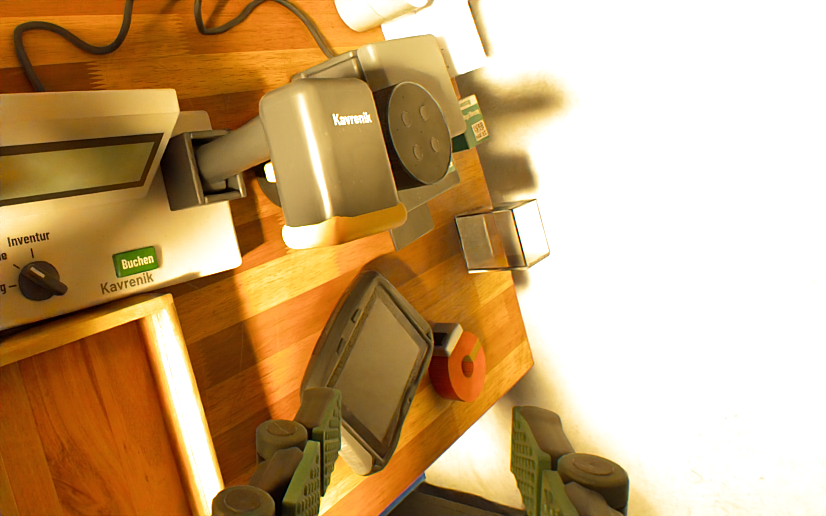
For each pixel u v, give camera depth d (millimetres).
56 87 431
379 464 503
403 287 627
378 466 505
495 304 737
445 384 611
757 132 863
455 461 1441
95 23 461
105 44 463
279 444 164
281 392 499
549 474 138
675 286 981
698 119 922
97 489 378
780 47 821
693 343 975
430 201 689
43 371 374
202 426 385
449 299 676
